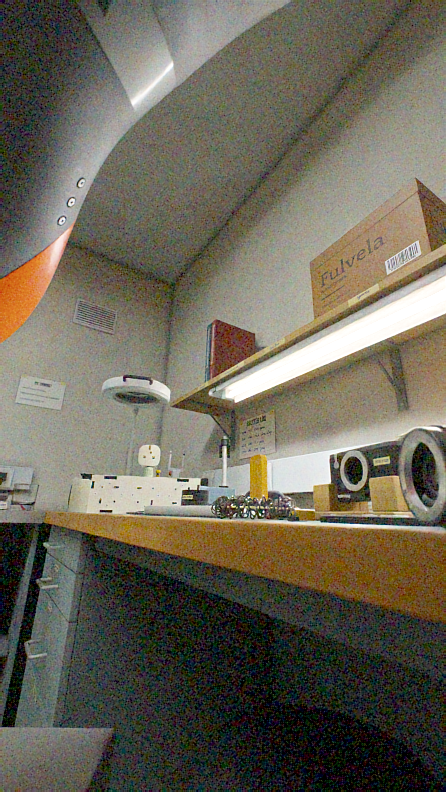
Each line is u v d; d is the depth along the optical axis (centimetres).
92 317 200.9
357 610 22.4
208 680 81.8
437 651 18.2
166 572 45.3
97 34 17.3
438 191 85.8
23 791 22.1
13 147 19.6
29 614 147.2
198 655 82.0
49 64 17.4
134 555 55.7
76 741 27.1
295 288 126.1
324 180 125.0
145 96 21.5
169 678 77.2
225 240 186.2
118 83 19.5
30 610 147.8
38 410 172.6
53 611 83.0
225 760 44.6
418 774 43.0
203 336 184.2
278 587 28.5
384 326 68.3
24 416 168.4
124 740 69.4
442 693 58.9
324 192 123.5
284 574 21.5
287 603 27.3
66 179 22.3
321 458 93.4
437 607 14.2
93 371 193.8
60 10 16.2
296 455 108.0
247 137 146.3
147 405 106.2
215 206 179.5
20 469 157.5
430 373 78.0
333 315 74.4
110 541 67.3
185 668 79.6
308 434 105.5
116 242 205.2
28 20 16.2
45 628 86.6
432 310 62.4
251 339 135.5
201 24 20.0
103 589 74.6
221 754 45.7
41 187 21.7
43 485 165.0
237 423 139.5
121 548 61.3
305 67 123.0
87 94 19.1
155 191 172.0
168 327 230.6
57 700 65.5
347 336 74.8
